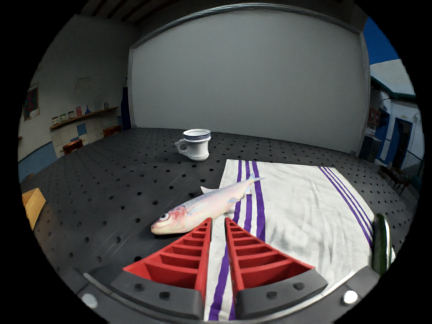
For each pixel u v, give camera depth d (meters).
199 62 0.530
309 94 0.425
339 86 0.338
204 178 0.270
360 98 0.297
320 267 0.070
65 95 0.494
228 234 0.076
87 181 0.200
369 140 1.963
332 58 0.290
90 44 0.476
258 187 0.239
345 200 0.164
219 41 0.449
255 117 0.566
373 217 0.089
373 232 0.063
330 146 0.471
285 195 0.212
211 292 0.068
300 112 0.477
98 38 0.528
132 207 0.169
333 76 0.332
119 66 1.140
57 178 0.157
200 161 0.343
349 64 0.253
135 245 0.107
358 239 0.075
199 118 0.667
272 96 0.497
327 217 0.142
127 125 1.656
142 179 0.249
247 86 0.516
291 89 0.450
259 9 0.292
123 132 0.739
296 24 0.276
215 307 0.051
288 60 0.394
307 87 0.416
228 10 0.333
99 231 0.102
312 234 0.122
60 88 0.379
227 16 0.361
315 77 0.378
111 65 0.999
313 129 0.481
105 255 0.073
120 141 0.529
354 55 0.207
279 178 0.266
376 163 1.976
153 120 0.790
